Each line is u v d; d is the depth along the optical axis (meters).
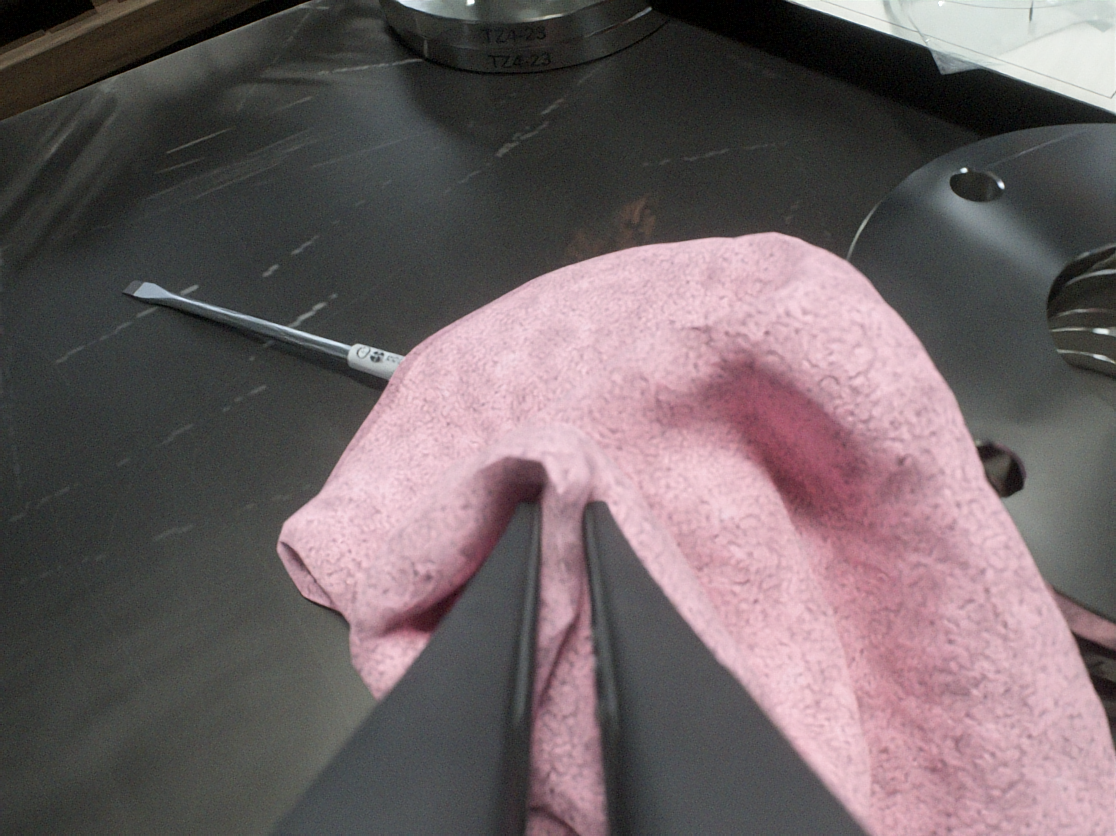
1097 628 0.152
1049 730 0.148
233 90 0.382
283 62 0.391
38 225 0.340
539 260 0.294
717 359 0.168
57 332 0.301
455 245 0.304
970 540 0.148
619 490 0.153
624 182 0.314
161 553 0.242
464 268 0.296
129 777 0.205
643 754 0.070
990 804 0.154
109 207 0.341
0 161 0.371
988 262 0.200
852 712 0.172
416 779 0.066
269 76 0.385
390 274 0.299
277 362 0.280
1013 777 0.151
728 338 0.164
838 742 0.165
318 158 0.344
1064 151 0.219
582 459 0.138
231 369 0.281
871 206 0.292
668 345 0.172
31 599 0.238
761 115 0.328
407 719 0.075
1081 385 0.177
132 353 0.291
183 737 0.210
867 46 0.347
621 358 0.177
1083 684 0.150
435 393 0.237
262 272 0.307
